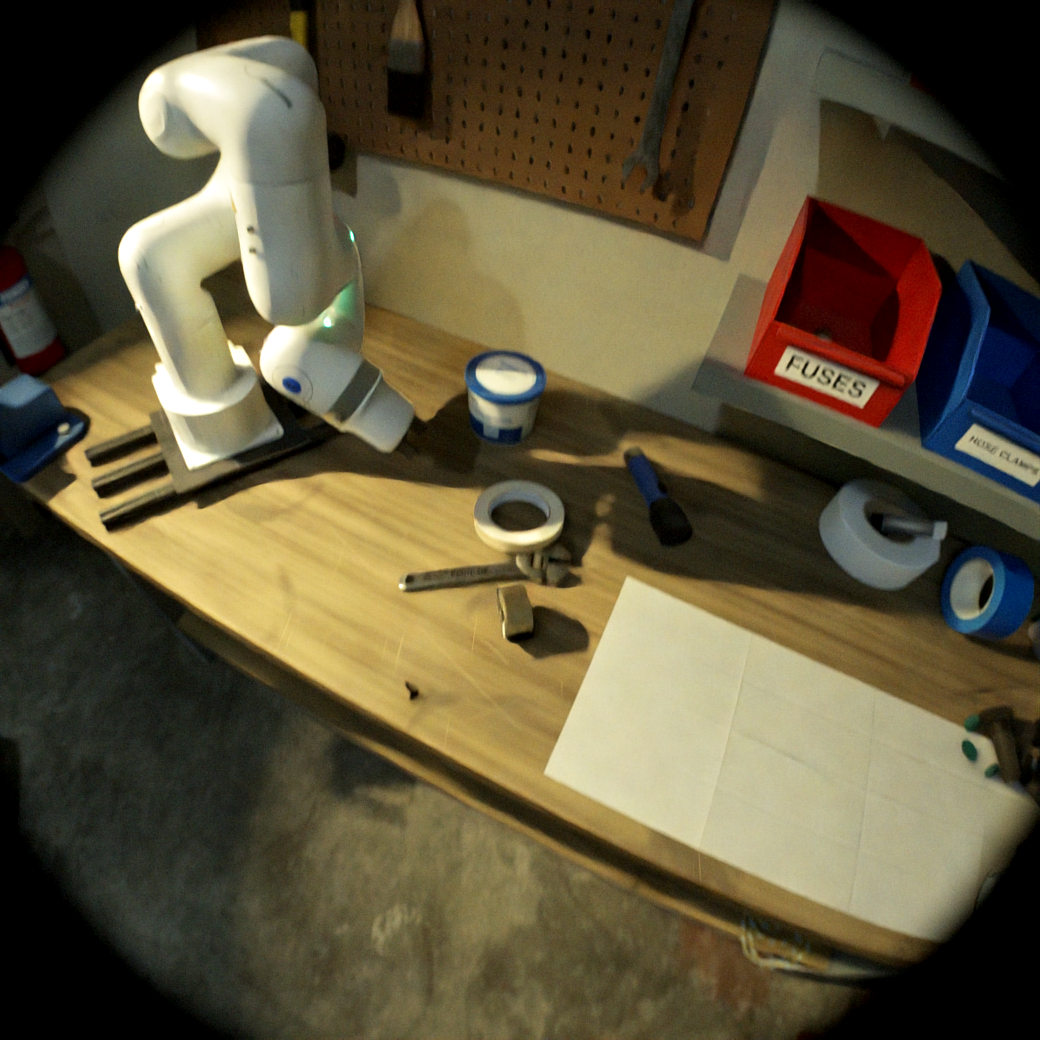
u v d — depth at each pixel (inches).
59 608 55.66
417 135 26.77
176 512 24.86
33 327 46.69
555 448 30.36
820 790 19.80
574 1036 37.83
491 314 34.16
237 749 49.43
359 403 20.40
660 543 26.81
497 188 27.98
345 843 45.61
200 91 12.24
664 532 25.61
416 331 36.22
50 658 51.95
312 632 21.90
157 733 49.17
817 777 20.12
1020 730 20.95
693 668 22.68
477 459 29.16
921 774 20.41
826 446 29.99
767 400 19.58
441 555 24.97
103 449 25.82
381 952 40.55
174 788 46.31
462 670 21.59
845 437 19.09
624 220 26.33
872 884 17.59
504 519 26.72
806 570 26.71
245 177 13.56
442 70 23.65
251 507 25.54
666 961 41.98
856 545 25.83
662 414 33.33
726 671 22.74
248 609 22.20
